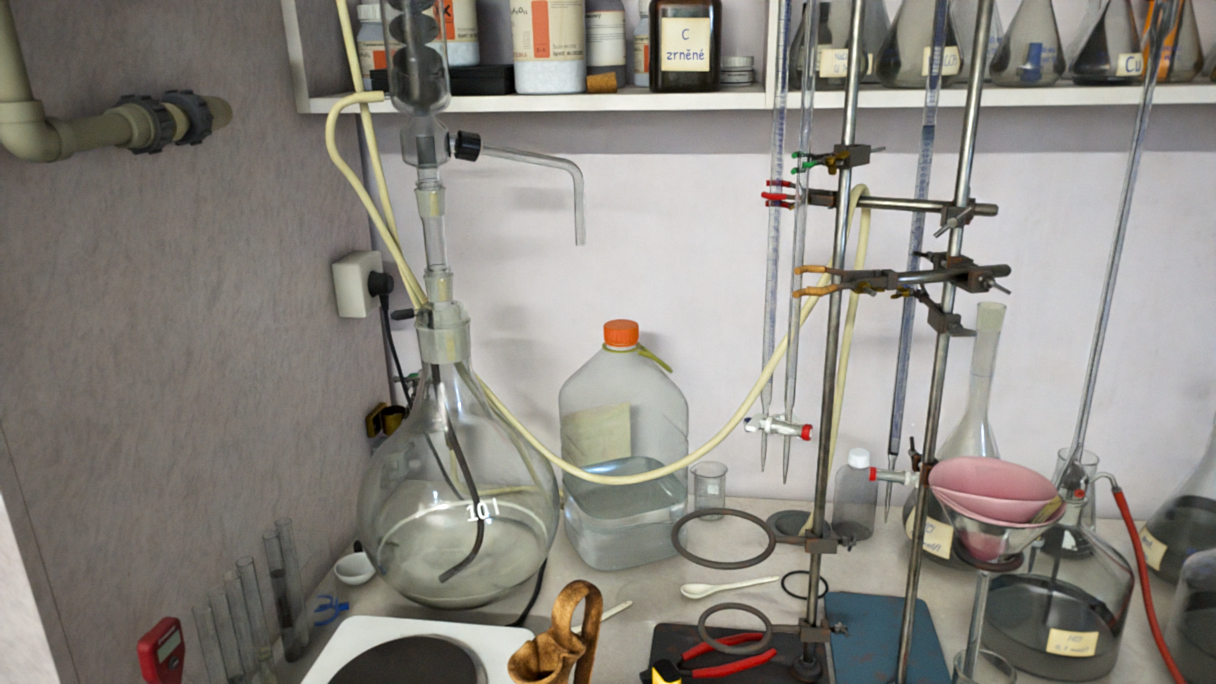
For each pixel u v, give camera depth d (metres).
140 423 0.816
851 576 1.175
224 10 0.927
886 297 1.257
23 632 0.713
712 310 1.305
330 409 1.202
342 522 1.251
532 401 1.407
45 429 0.703
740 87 1.089
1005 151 1.162
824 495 0.900
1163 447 1.275
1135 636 1.050
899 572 1.181
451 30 1.045
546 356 1.375
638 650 1.045
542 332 1.361
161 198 0.835
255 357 1.008
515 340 1.373
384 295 1.229
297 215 1.094
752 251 1.263
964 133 0.726
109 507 0.779
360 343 1.292
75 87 0.724
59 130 0.639
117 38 0.770
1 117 0.604
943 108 1.154
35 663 0.724
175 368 0.864
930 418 0.820
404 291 1.372
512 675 0.712
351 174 0.955
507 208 1.296
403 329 1.396
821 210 1.227
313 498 1.161
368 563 1.208
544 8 1.000
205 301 0.910
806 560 1.212
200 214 0.896
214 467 0.935
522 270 1.328
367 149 1.297
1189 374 1.231
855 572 1.183
